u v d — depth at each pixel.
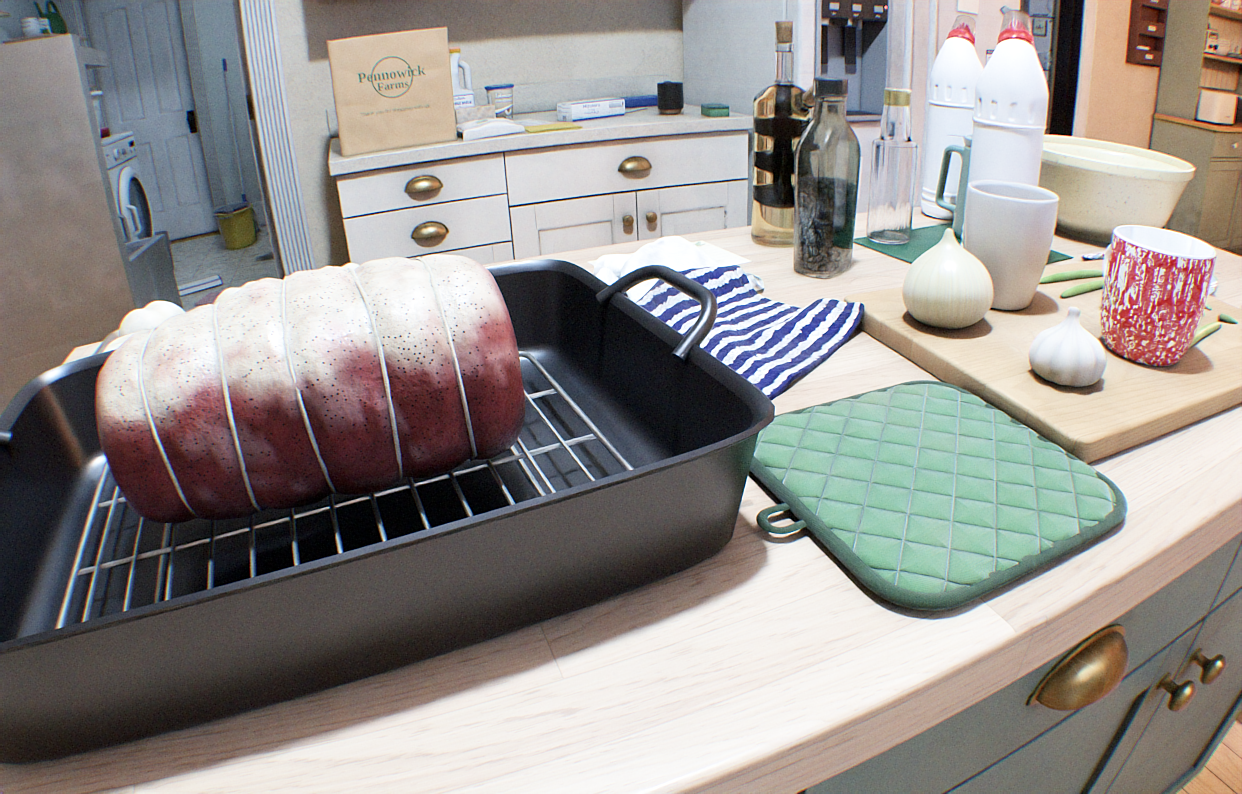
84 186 1.165
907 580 0.326
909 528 0.359
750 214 2.349
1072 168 0.818
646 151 2.058
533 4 2.309
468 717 0.278
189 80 4.733
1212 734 0.910
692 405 0.406
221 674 0.253
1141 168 0.767
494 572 0.292
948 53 0.867
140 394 0.295
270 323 0.321
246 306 0.330
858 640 0.309
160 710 0.247
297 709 0.277
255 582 0.237
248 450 0.316
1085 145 0.983
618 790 0.247
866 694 0.281
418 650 0.295
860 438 0.439
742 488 0.350
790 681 0.291
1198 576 0.485
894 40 1.983
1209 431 0.446
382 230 1.862
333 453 0.331
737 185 2.217
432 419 0.345
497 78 2.376
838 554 0.351
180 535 0.376
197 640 0.240
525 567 0.299
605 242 2.135
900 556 0.340
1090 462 0.420
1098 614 0.340
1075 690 0.409
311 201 2.303
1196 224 3.656
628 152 2.039
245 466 0.319
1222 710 0.856
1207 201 3.621
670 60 2.581
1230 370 0.487
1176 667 0.573
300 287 0.345
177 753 0.250
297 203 2.269
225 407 0.308
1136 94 3.629
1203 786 1.048
